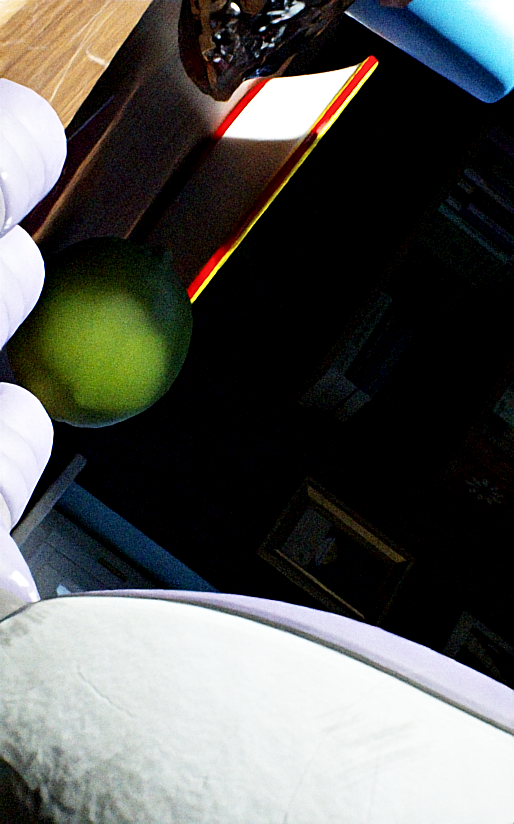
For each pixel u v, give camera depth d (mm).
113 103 363
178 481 2686
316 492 2769
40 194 157
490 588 2874
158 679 69
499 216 3041
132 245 458
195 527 2661
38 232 406
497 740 67
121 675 70
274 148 713
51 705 70
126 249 452
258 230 3011
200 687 69
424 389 3016
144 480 2658
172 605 74
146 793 66
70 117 320
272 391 2857
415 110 3317
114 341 438
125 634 72
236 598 75
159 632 72
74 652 72
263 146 718
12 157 149
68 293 439
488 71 567
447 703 69
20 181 150
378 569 2773
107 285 438
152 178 611
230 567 2656
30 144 153
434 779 64
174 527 2643
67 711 70
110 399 450
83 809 67
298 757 65
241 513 2713
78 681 71
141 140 475
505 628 2818
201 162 736
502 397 2843
